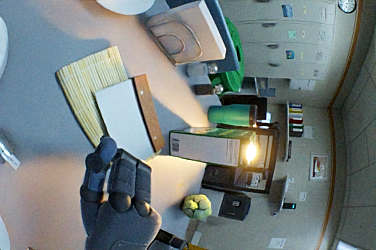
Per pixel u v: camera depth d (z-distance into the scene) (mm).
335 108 2324
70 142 165
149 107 280
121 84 225
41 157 119
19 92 86
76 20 136
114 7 170
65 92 148
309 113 2603
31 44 85
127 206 91
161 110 350
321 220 1530
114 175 102
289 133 2469
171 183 397
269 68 1810
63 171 150
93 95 190
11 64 65
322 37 1042
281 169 2374
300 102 2668
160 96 343
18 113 88
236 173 1536
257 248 1771
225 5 1192
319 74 1507
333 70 1634
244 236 1997
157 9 287
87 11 146
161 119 352
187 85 442
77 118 171
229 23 835
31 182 98
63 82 142
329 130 2238
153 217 106
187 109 451
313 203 1782
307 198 1886
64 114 155
